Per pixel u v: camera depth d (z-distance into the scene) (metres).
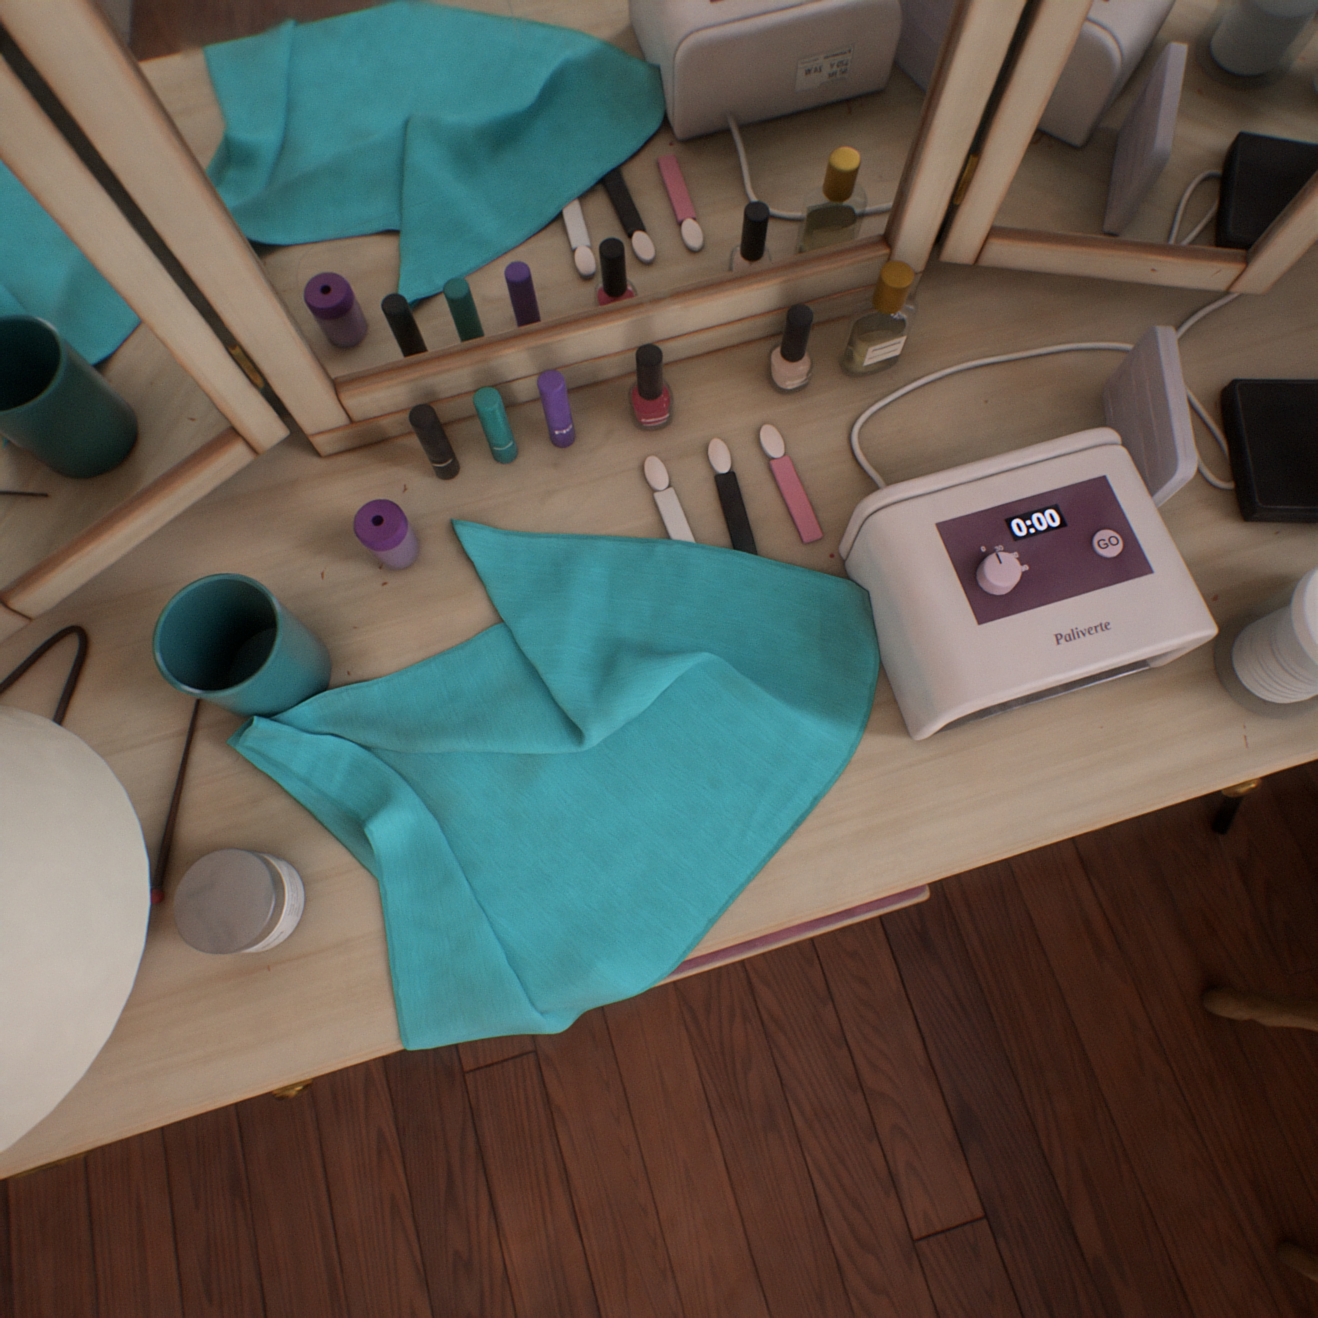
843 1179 1.209
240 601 0.588
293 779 0.604
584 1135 1.229
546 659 0.615
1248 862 1.320
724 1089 1.243
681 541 0.647
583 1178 1.214
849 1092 1.239
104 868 0.451
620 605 0.640
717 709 0.617
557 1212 1.203
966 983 1.278
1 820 0.406
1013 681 0.528
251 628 0.625
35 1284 1.189
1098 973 1.279
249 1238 1.200
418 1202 1.209
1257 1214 1.191
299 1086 0.669
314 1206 1.209
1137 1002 1.267
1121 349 0.693
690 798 0.600
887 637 0.593
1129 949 1.288
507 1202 1.207
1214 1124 1.222
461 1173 1.218
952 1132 1.223
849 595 0.632
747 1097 1.240
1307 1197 1.196
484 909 0.581
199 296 0.598
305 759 0.608
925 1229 1.190
